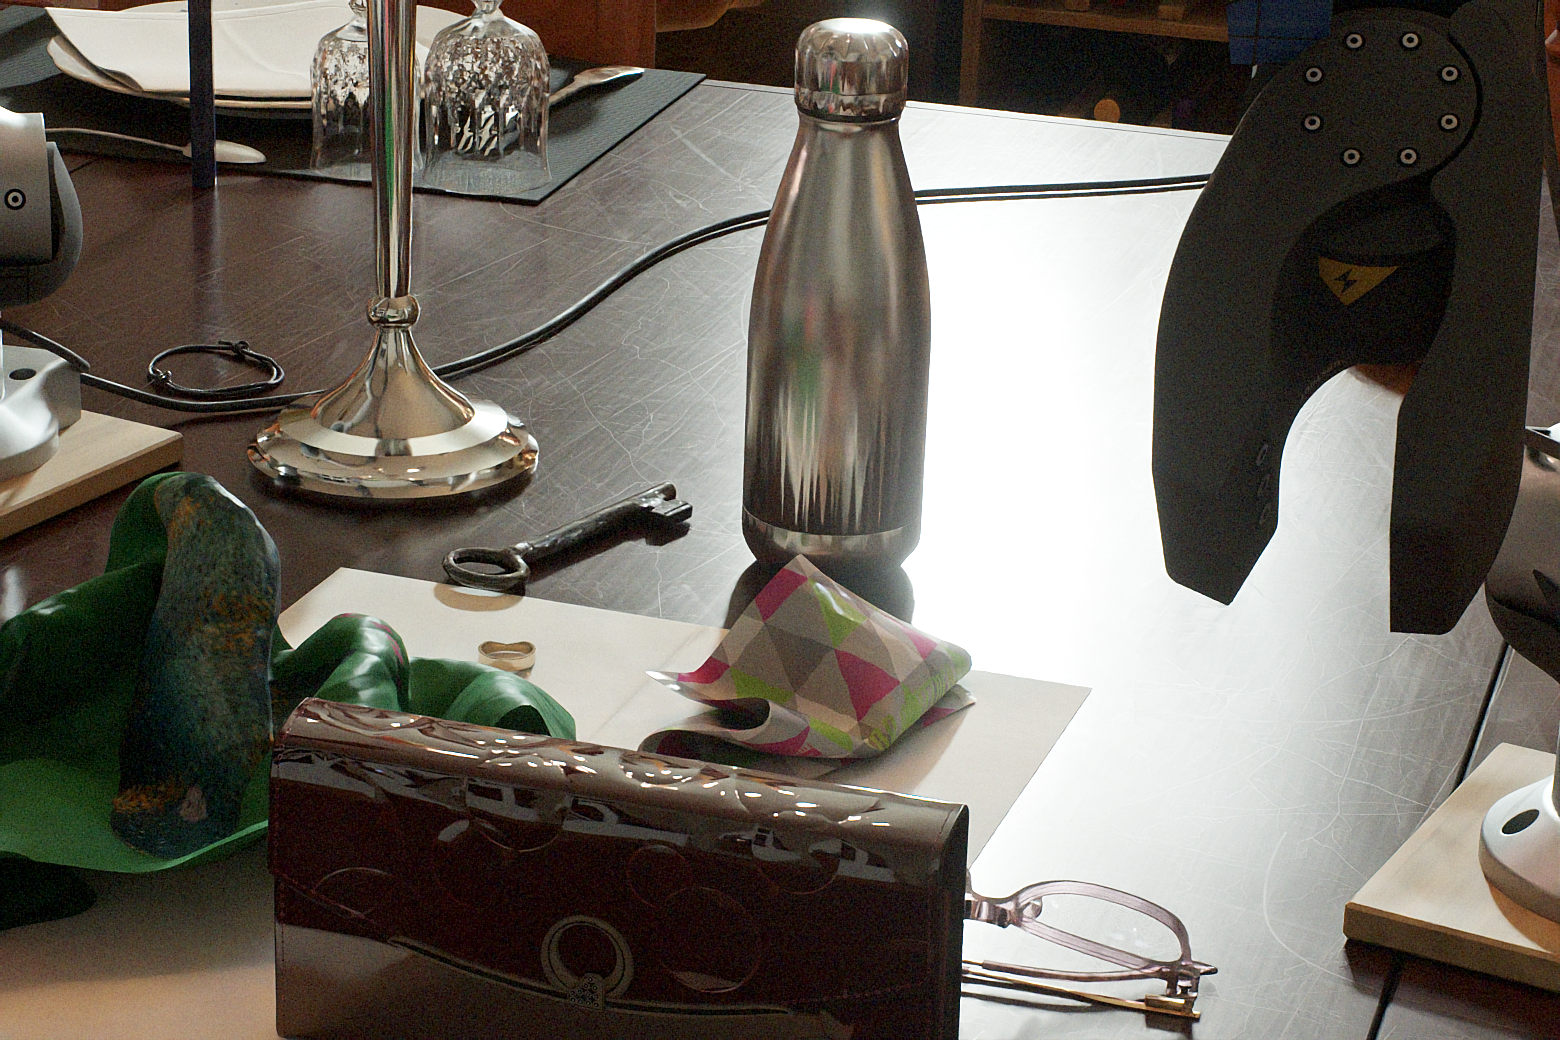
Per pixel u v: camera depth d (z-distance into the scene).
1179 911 1.152
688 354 1.667
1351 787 1.244
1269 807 1.227
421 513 1.462
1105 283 1.795
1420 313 0.842
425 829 1.007
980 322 1.728
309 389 1.602
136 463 1.481
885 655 1.261
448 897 1.011
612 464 1.524
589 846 0.992
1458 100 0.814
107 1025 1.058
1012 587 1.408
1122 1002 1.091
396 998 1.033
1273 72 0.839
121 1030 1.056
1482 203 0.803
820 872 0.973
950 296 1.766
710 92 2.132
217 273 1.760
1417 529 0.786
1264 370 0.799
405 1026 1.035
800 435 1.374
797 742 1.220
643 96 2.107
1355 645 1.365
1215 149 2.048
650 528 1.455
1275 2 0.824
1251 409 0.797
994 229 1.879
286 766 1.015
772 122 2.071
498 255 1.805
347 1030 1.042
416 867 1.011
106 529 1.434
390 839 1.011
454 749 1.008
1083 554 1.444
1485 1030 1.084
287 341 1.665
